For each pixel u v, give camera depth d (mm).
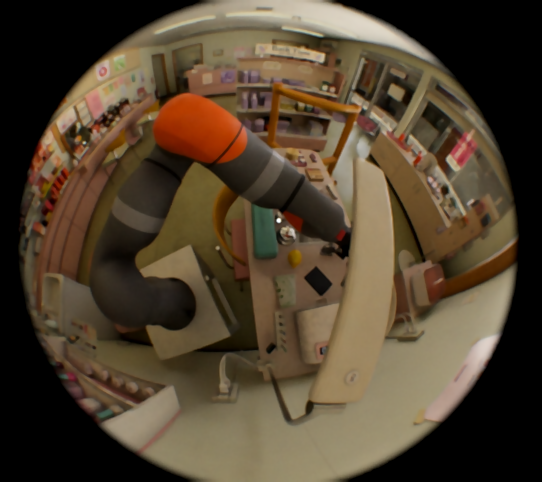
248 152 277
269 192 342
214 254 1422
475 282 392
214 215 658
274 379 331
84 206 1235
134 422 67
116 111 1470
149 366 492
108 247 239
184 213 1568
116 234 229
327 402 98
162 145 223
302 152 977
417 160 1452
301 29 1442
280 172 327
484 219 395
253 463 69
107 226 226
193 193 1680
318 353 439
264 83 1255
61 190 719
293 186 344
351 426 129
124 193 219
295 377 467
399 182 1827
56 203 665
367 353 119
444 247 912
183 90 3967
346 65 2133
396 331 616
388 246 170
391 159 1859
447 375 95
